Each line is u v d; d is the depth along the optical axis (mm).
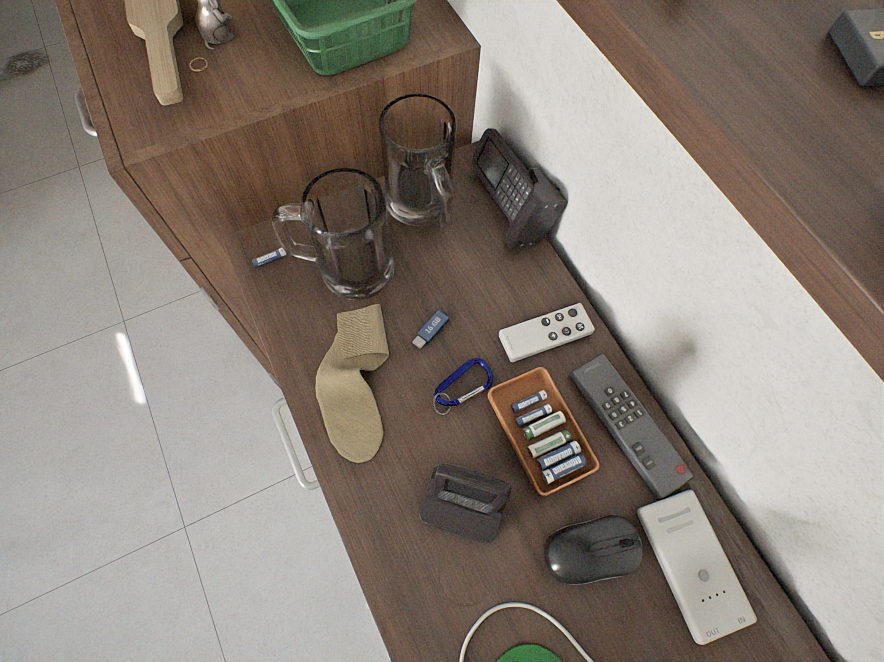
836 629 530
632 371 654
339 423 617
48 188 1690
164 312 1526
